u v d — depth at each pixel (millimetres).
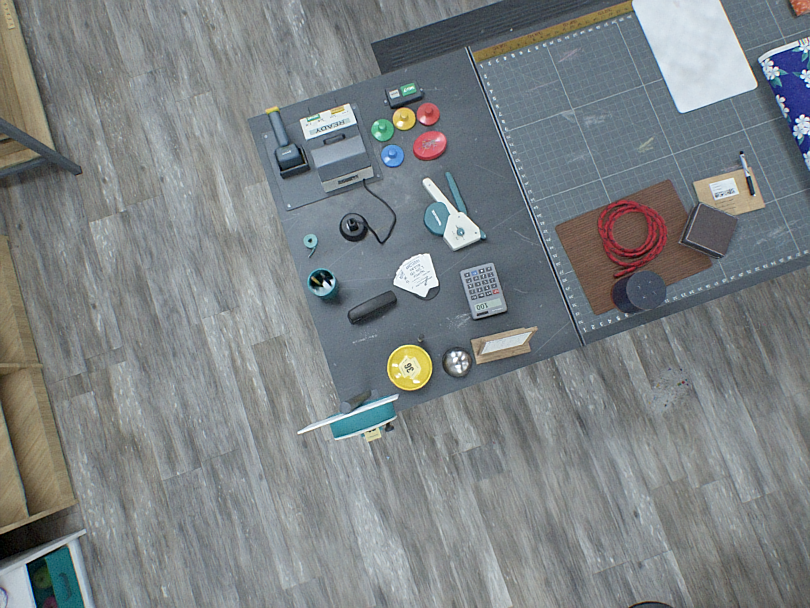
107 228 2559
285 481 2412
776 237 1611
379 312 1584
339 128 1549
